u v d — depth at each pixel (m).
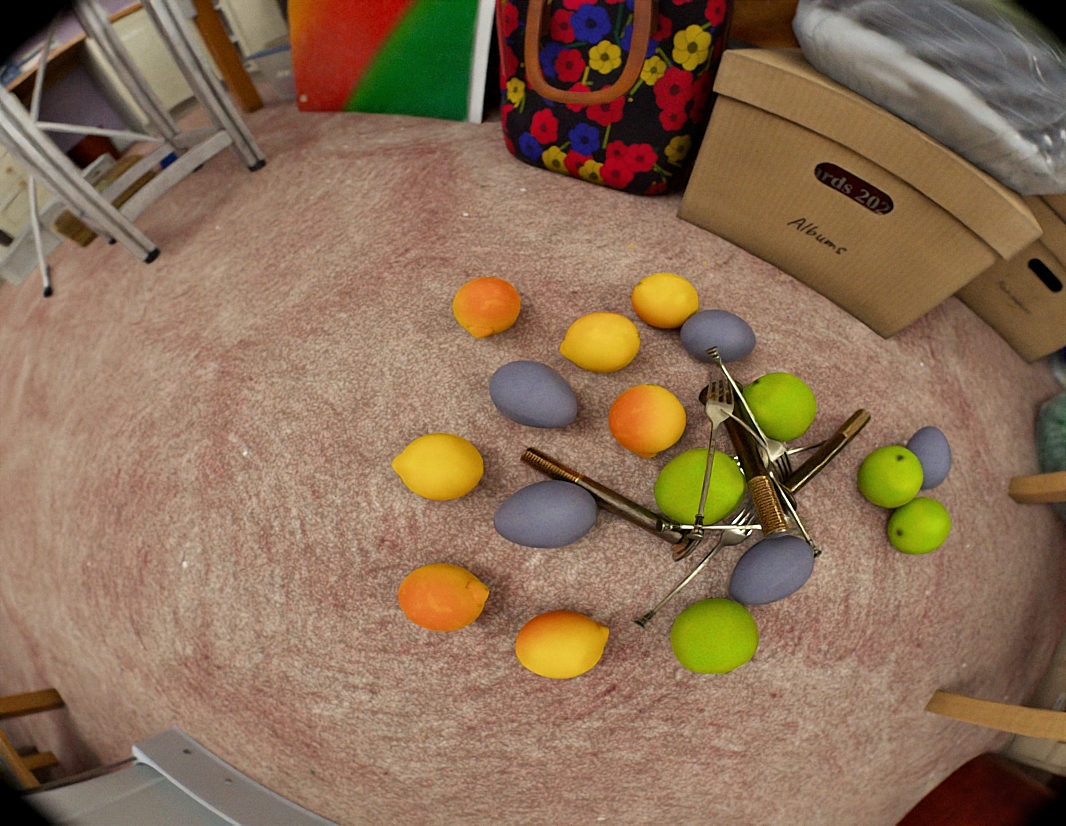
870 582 0.282
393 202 0.460
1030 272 0.263
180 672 0.246
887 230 0.262
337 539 0.309
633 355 0.324
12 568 0.253
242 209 0.489
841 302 0.383
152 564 0.290
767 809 0.189
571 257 0.411
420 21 0.360
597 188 0.460
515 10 0.229
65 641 0.228
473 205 0.449
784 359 0.365
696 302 0.333
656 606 0.283
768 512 0.238
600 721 0.251
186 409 0.355
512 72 0.333
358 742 0.237
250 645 0.268
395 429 0.344
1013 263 0.279
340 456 0.336
